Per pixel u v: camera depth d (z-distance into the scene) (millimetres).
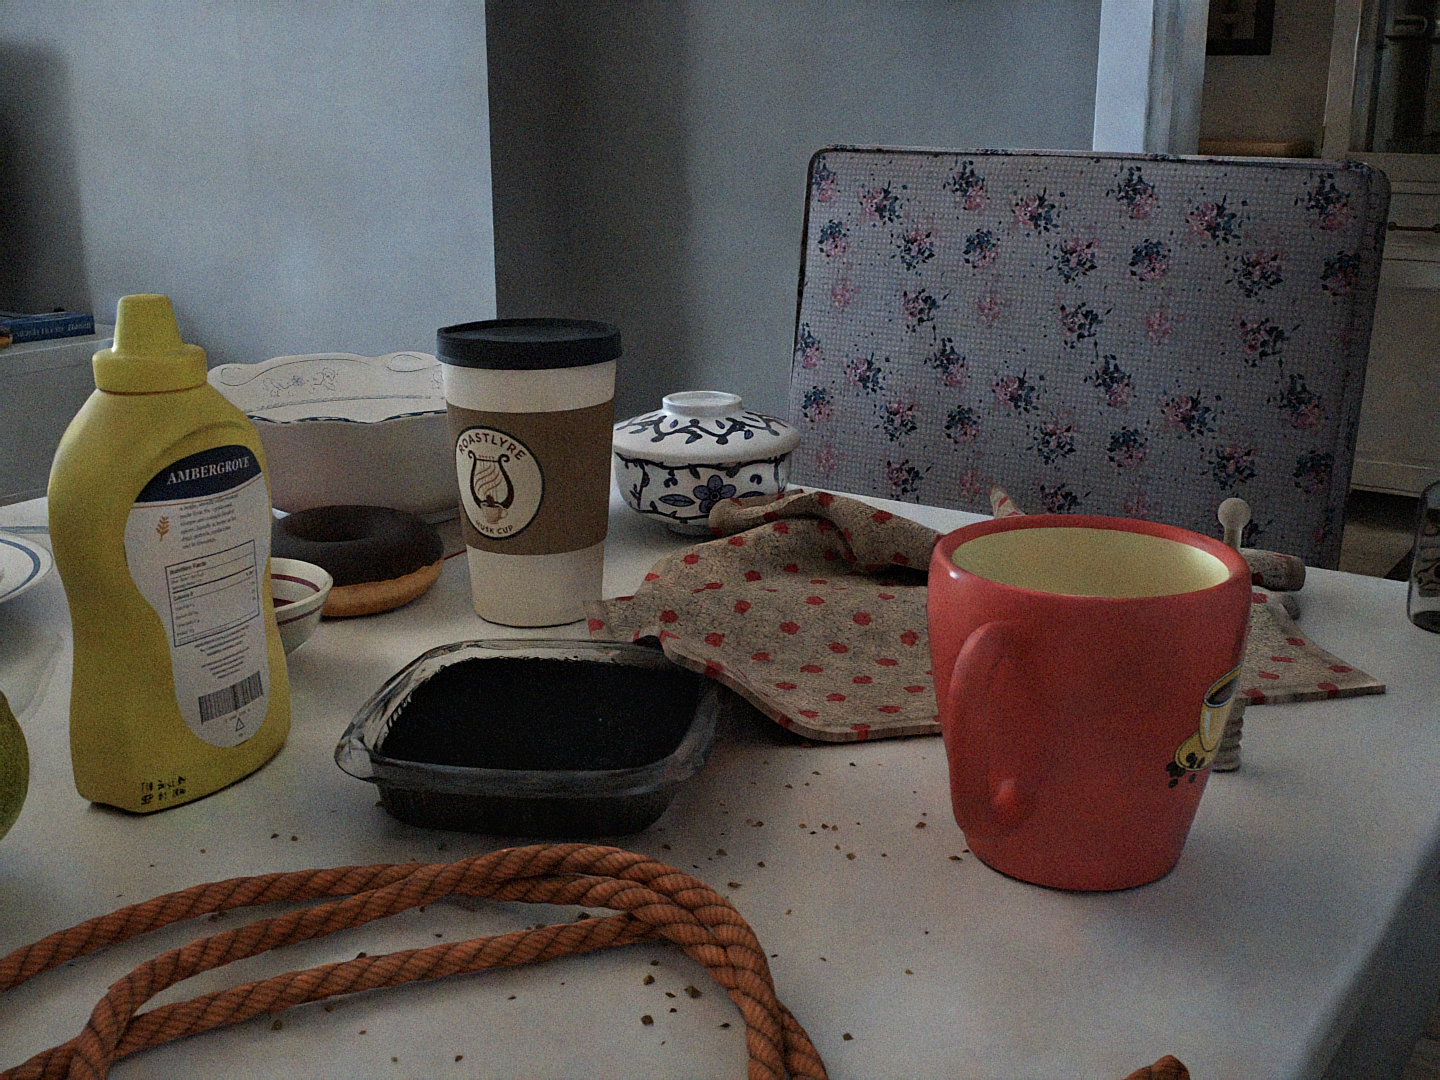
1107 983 515
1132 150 2464
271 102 3189
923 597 826
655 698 681
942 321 1363
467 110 2917
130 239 3777
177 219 3668
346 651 808
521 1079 466
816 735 690
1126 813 554
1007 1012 499
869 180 1395
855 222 1406
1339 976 520
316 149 3150
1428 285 3662
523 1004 503
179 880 580
